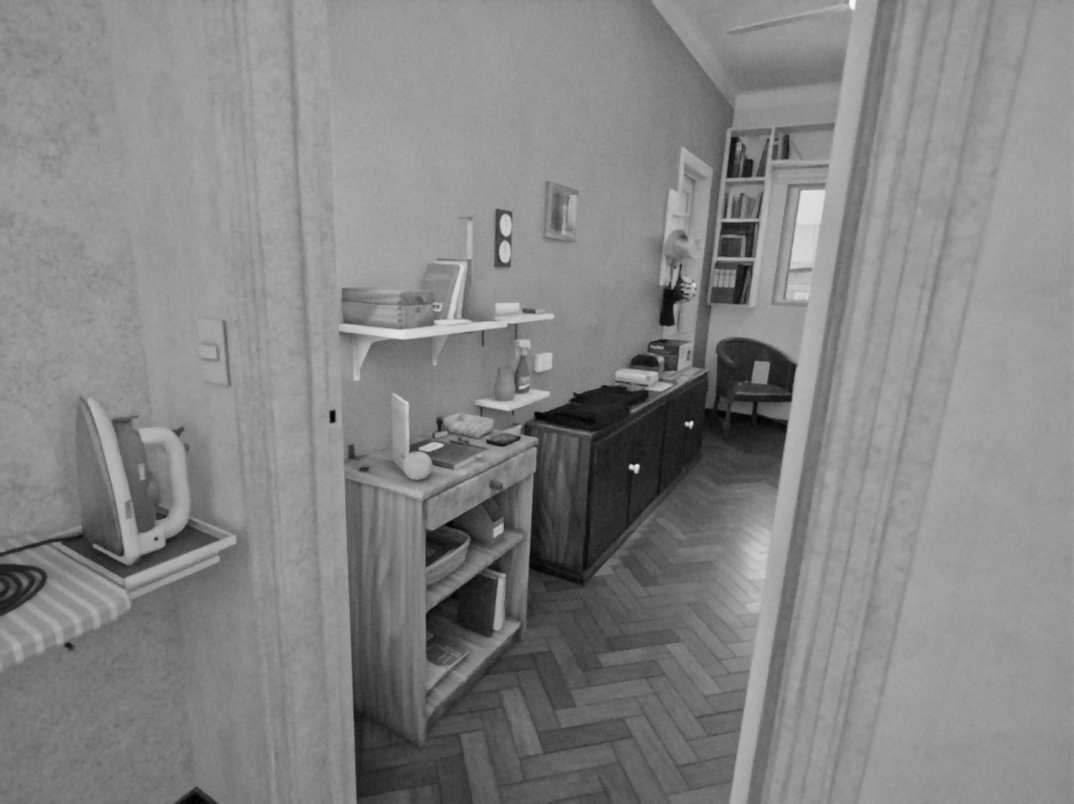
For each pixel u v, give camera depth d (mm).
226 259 956
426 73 1742
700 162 4392
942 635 544
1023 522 496
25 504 1037
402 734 1696
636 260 3559
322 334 1043
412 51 1679
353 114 1531
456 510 1592
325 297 1051
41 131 975
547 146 2424
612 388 3215
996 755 540
